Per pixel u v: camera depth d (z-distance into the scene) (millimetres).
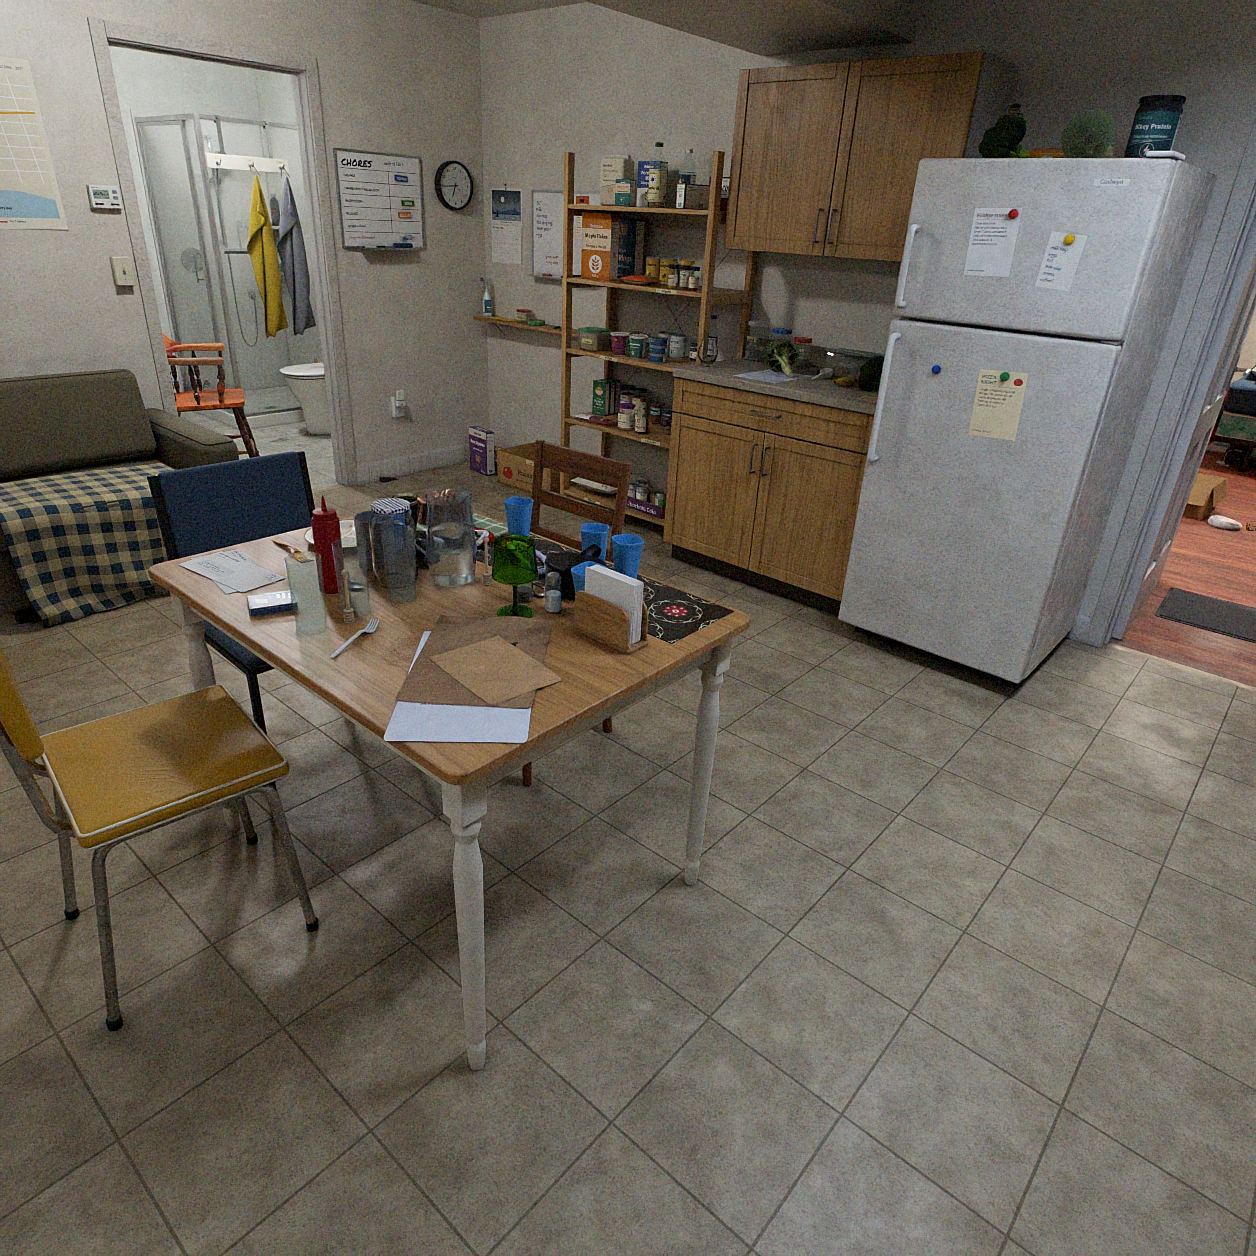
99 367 3698
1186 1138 1541
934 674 3115
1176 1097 1615
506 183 4749
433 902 1976
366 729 1462
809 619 3498
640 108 4034
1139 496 3123
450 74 4497
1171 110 2540
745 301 3884
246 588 1761
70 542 3099
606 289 4505
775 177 3354
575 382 4863
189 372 4389
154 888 1974
